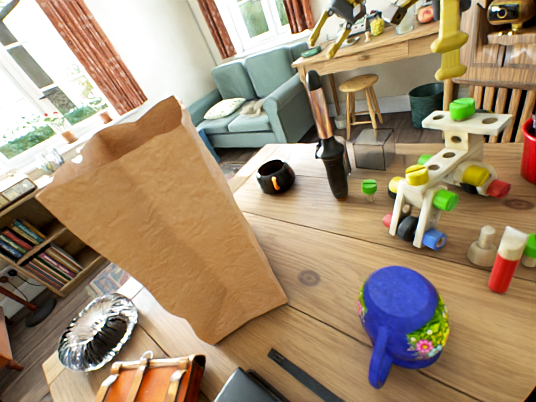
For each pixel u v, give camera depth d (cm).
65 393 45.8
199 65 300.9
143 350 47.0
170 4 265.1
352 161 69.7
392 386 30.5
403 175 58.2
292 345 38.3
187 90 293.4
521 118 75.3
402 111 228.7
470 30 74.0
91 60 214.4
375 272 29.7
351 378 32.5
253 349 39.9
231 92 289.8
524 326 30.3
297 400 32.8
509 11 60.5
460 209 45.9
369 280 29.3
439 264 39.7
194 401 35.6
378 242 46.8
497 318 31.9
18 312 201.6
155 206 29.3
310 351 36.7
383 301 27.0
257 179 70.5
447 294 36.1
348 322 38.0
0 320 171.7
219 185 29.3
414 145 65.3
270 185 68.0
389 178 59.1
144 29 249.1
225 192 30.6
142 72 253.0
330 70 188.2
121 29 234.0
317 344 37.1
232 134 257.3
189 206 29.1
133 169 26.4
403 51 154.7
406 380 30.5
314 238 53.3
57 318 178.4
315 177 70.2
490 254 35.6
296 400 32.8
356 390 31.4
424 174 37.1
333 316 39.4
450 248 41.0
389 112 236.0
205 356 39.9
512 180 46.7
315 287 44.4
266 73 244.8
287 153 87.1
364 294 29.1
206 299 37.6
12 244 171.1
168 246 31.5
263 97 271.9
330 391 32.1
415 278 27.4
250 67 251.8
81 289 195.0
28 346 166.8
